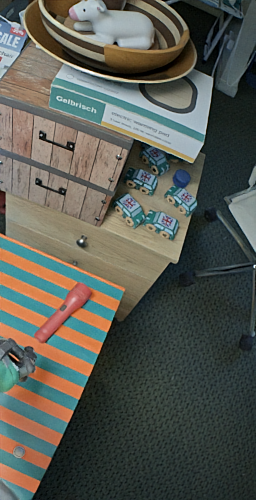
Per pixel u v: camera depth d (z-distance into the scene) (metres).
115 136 0.845
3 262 1.048
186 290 1.863
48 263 1.046
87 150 0.931
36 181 1.128
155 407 1.682
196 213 2.007
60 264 1.045
